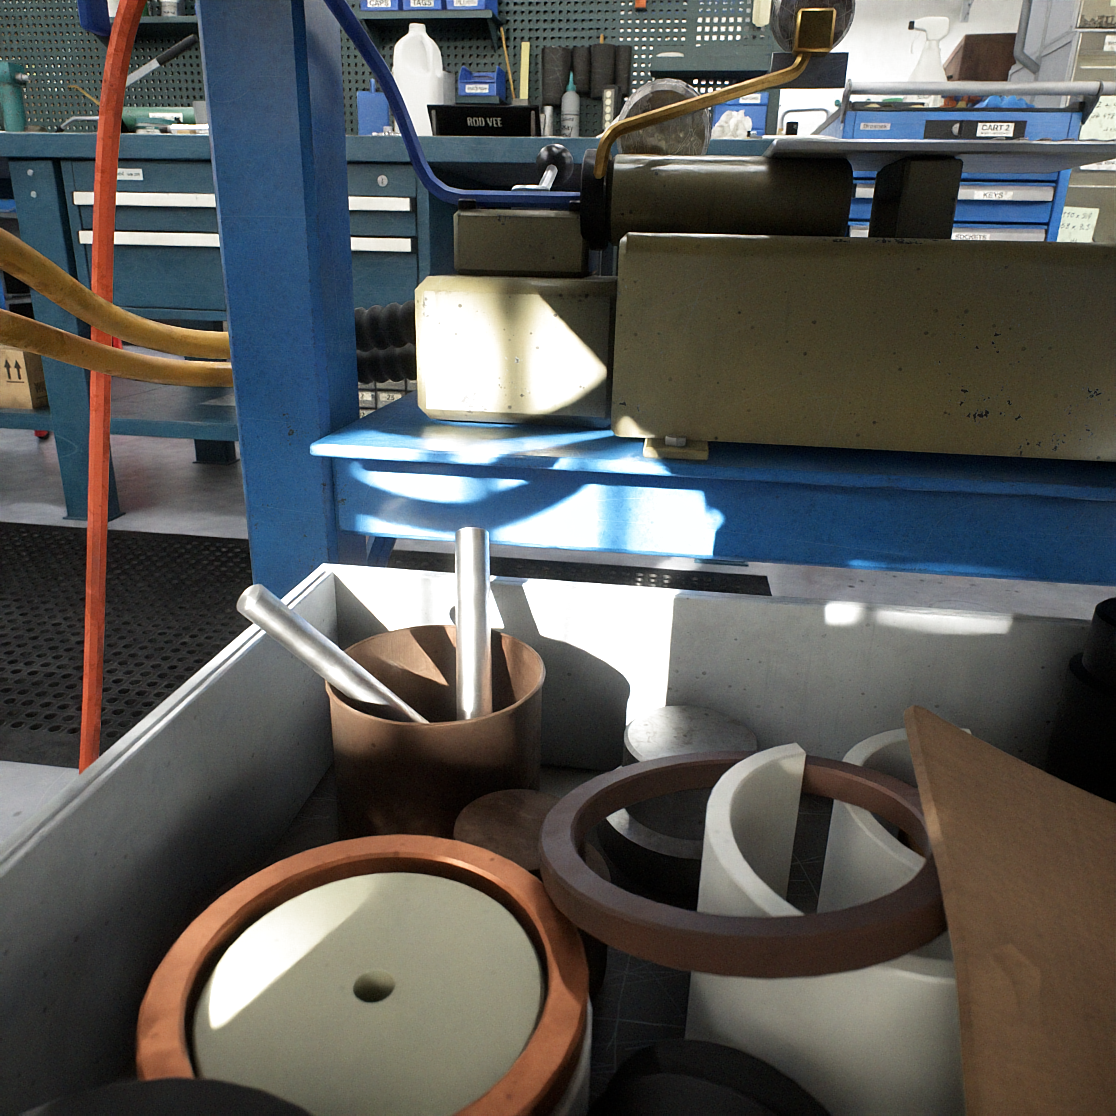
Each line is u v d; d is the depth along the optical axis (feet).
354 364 1.827
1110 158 1.578
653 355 1.557
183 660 4.886
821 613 1.509
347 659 1.256
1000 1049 0.708
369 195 6.132
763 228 1.714
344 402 1.786
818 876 1.406
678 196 1.703
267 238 1.603
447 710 1.552
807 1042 0.826
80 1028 0.964
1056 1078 0.724
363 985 0.838
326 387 1.694
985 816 0.887
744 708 1.589
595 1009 1.150
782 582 6.307
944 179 1.590
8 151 6.290
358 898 0.929
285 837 1.467
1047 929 0.835
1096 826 0.980
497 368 1.720
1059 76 6.605
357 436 1.652
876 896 1.044
